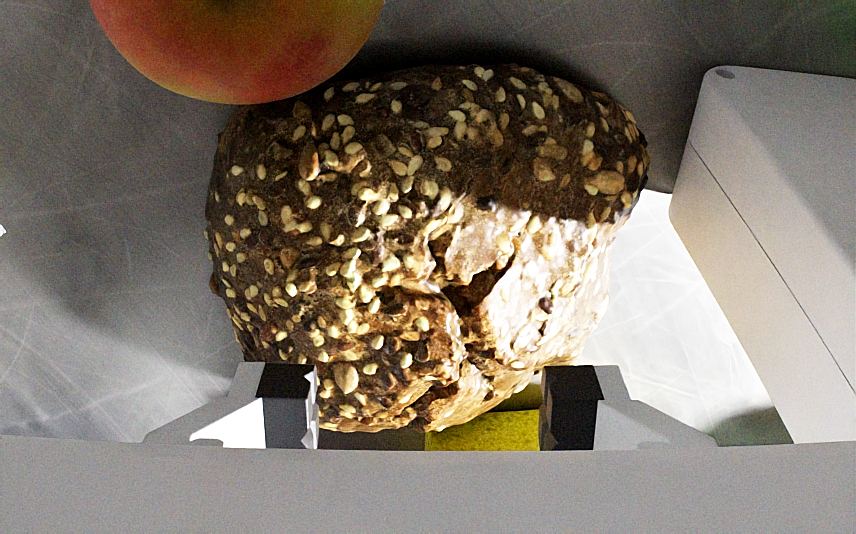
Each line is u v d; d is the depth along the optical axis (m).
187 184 0.257
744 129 0.227
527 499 0.137
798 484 0.138
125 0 0.175
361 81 0.236
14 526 0.127
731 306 0.232
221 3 0.179
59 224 0.258
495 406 0.317
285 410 0.183
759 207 0.220
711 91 0.243
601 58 0.252
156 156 0.251
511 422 0.312
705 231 0.247
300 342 0.246
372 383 0.250
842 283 0.186
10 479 0.137
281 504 0.135
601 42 0.250
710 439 0.165
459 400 0.262
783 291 0.209
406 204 0.228
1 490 0.134
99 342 0.282
